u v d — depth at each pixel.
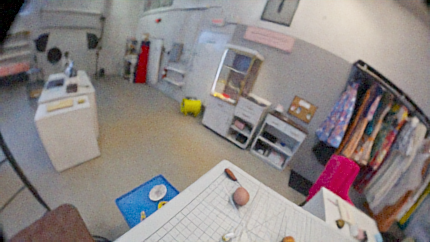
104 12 2.476
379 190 1.320
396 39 0.799
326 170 1.370
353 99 1.281
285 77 2.173
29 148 0.687
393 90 1.017
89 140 1.096
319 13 1.416
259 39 2.124
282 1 1.622
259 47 2.209
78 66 2.873
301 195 2.002
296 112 2.254
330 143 1.466
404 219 0.957
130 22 3.570
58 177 0.786
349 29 1.261
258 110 2.184
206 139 2.534
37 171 0.633
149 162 1.594
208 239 0.327
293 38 1.822
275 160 2.451
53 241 0.174
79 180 0.929
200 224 0.360
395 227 1.361
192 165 1.843
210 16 2.421
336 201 0.943
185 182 1.556
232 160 2.251
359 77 1.355
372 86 1.179
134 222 0.460
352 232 0.627
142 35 3.819
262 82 2.422
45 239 0.153
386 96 1.065
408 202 0.959
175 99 3.782
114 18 2.942
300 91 2.116
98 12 2.254
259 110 2.175
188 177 1.639
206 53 2.807
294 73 2.066
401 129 1.018
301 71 1.990
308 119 2.173
